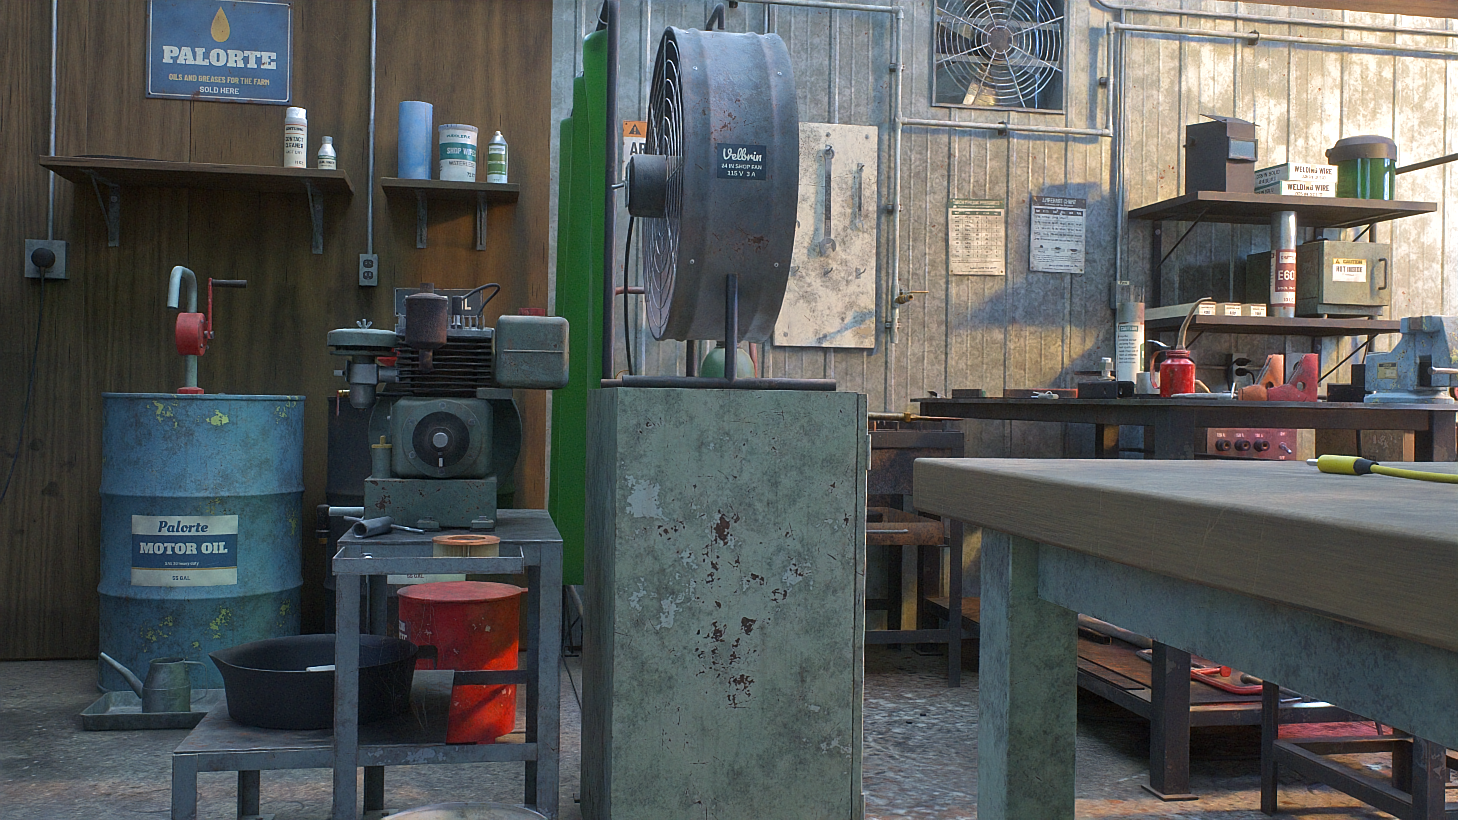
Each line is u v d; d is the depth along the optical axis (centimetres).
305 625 427.6
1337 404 286.9
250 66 423.8
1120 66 477.5
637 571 210.4
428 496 229.8
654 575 210.9
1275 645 46.8
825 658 216.2
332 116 428.9
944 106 466.3
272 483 378.2
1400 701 40.4
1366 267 444.3
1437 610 32.6
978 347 469.9
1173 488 48.8
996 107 469.9
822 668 216.1
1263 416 292.7
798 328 455.0
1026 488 57.5
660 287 244.2
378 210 431.6
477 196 424.1
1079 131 471.6
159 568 362.7
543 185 441.5
